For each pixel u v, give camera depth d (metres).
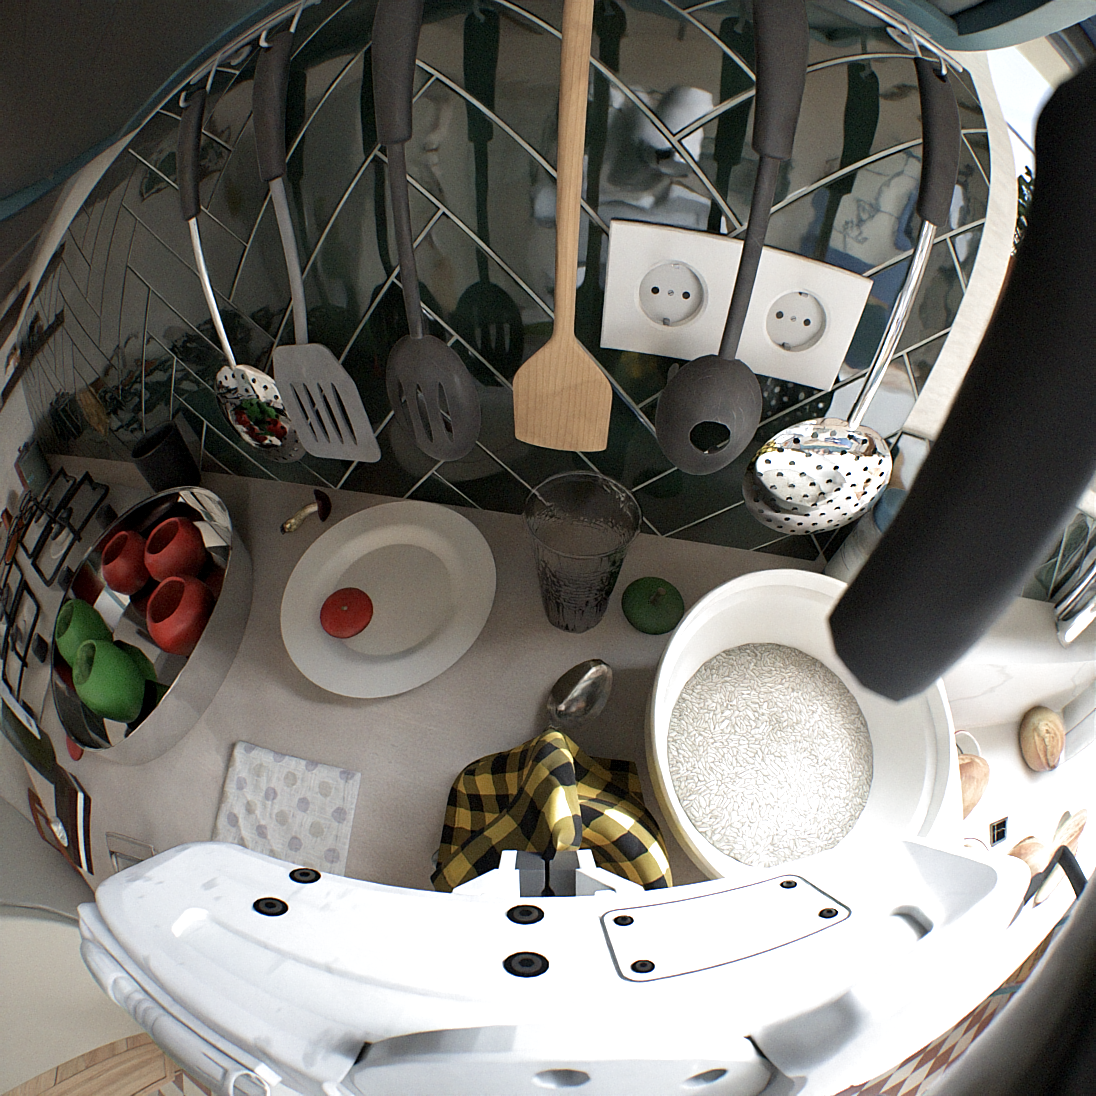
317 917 0.053
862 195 0.151
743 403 0.201
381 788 0.243
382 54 0.088
